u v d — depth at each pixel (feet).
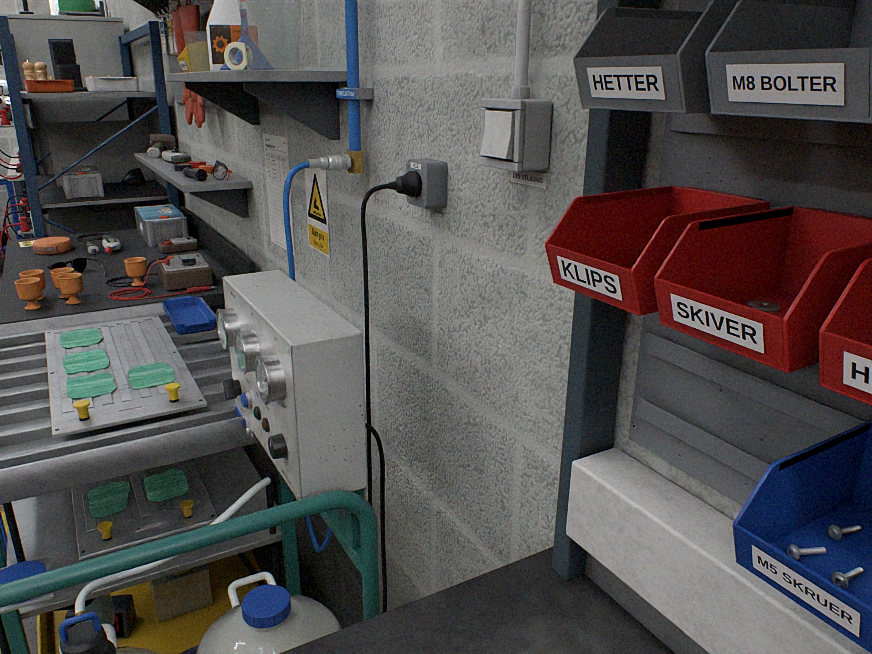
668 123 2.131
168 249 8.187
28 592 2.410
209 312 5.809
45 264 7.696
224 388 3.768
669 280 1.611
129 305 6.309
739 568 1.942
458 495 3.873
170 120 10.081
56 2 18.034
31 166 8.917
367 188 4.284
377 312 4.461
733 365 2.065
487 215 3.159
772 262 1.792
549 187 2.738
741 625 1.926
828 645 1.691
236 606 3.872
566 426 2.574
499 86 2.918
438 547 4.223
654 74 1.506
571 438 2.559
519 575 2.777
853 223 1.638
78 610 3.412
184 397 4.367
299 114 4.351
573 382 2.495
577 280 1.868
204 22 7.095
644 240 2.112
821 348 1.271
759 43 1.430
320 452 3.006
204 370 5.228
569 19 2.483
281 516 2.847
